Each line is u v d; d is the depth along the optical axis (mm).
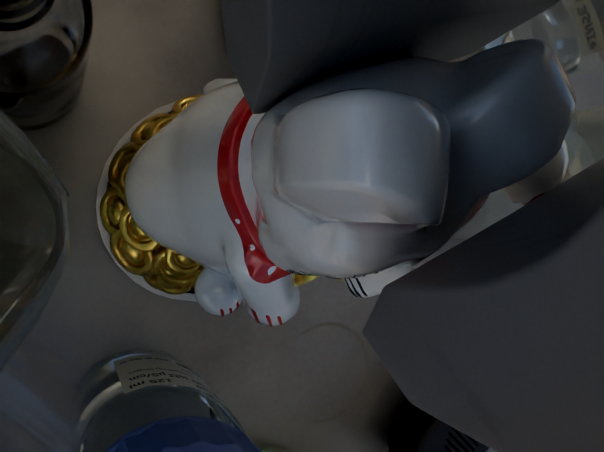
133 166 133
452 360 51
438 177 61
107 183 177
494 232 60
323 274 85
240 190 101
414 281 53
